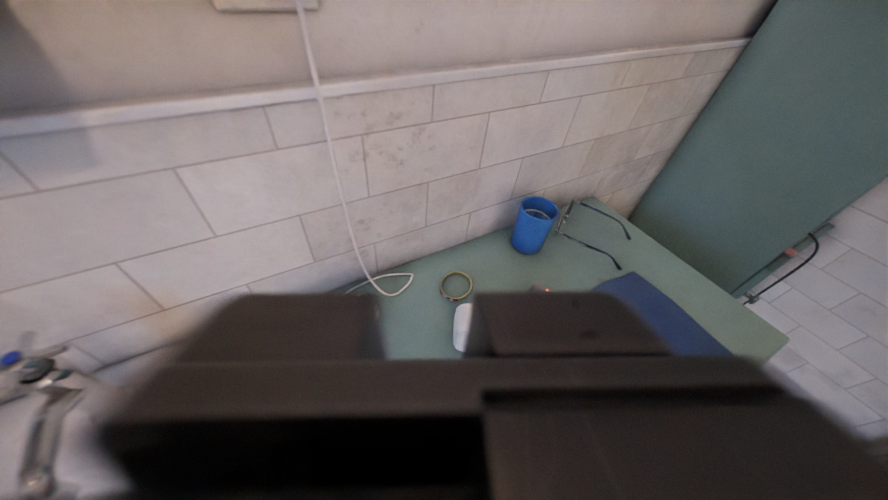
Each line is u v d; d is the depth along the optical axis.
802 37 0.621
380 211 0.490
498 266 0.618
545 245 0.669
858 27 0.562
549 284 0.594
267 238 0.422
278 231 0.423
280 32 0.302
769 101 0.688
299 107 0.334
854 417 1.023
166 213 0.339
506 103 0.469
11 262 0.300
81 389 0.340
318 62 0.334
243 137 0.327
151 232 0.345
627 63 0.542
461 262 0.619
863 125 0.589
